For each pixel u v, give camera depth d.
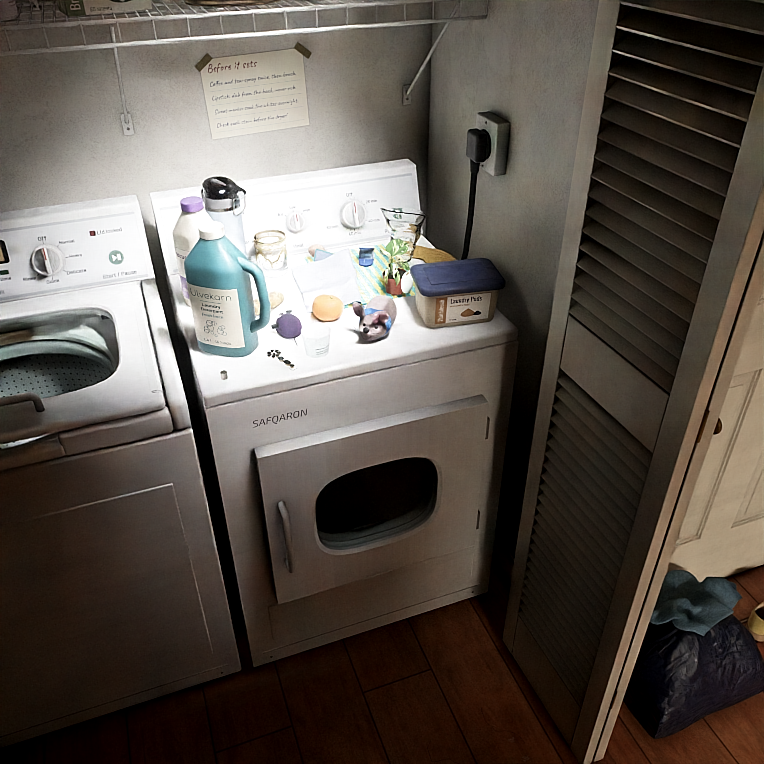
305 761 1.720
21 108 1.672
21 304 1.658
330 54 1.846
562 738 1.759
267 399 1.431
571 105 1.405
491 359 1.583
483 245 1.884
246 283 1.408
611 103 1.110
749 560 2.130
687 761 1.712
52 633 1.569
